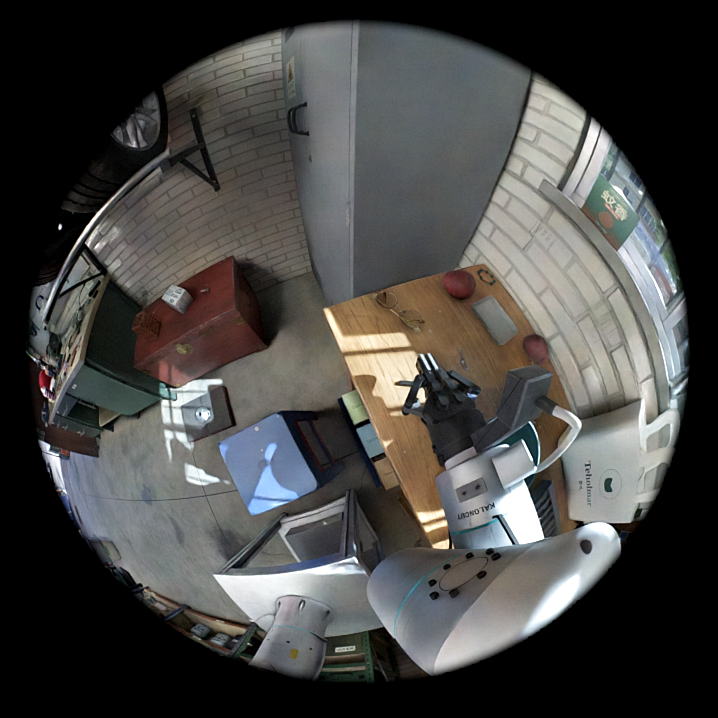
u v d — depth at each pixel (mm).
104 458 672
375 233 439
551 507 226
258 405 1086
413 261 592
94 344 390
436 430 219
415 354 415
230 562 303
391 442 346
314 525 675
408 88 118
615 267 144
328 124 242
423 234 494
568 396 392
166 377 911
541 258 367
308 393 1128
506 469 131
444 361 410
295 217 1025
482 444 164
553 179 197
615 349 207
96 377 409
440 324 446
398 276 636
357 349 416
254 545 448
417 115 177
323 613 186
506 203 381
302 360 1205
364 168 274
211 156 453
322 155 353
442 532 269
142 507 627
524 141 185
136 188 297
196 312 798
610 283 182
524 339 405
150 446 881
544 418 355
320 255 903
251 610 164
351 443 1027
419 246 536
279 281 1432
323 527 644
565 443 85
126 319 686
